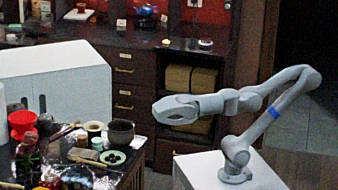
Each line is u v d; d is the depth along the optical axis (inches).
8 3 140.80
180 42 125.25
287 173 138.76
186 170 76.17
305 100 178.43
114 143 82.28
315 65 206.95
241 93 70.37
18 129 82.73
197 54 120.15
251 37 137.46
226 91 69.19
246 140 72.42
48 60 109.95
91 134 84.70
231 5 123.74
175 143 131.59
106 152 81.12
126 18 139.98
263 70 139.62
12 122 81.87
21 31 136.88
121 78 128.24
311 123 163.93
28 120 85.49
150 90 127.49
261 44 137.49
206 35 130.34
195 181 73.79
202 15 137.85
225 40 127.72
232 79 138.88
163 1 139.08
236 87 144.10
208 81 125.46
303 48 223.45
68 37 126.95
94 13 143.07
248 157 72.05
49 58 110.94
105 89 111.92
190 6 137.72
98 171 77.42
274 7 132.21
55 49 115.60
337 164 143.08
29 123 82.26
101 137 86.11
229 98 68.11
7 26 140.48
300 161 144.14
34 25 136.70
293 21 224.64
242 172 74.38
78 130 87.80
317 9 218.32
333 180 136.09
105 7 144.00
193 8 135.91
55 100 108.11
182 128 133.80
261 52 138.35
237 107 69.30
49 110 108.43
